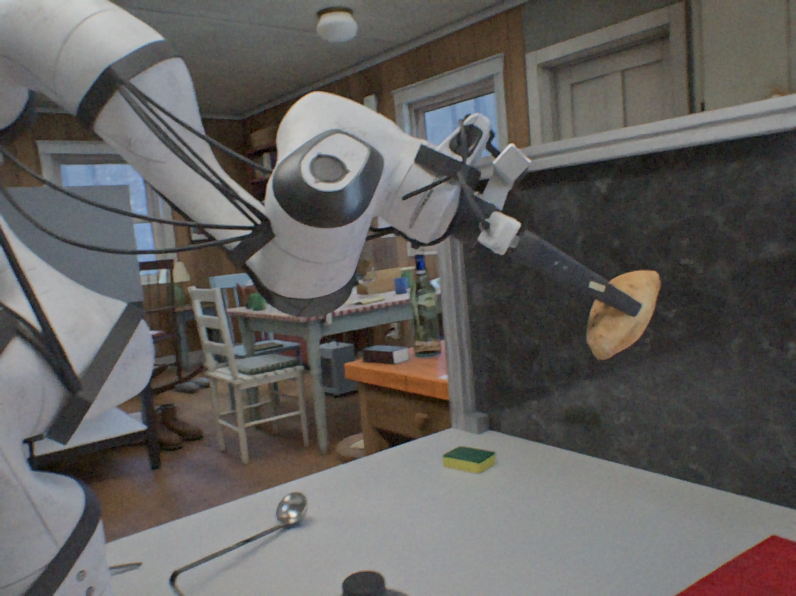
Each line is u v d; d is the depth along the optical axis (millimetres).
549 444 1271
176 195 658
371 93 5115
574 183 1144
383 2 3824
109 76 575
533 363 1275
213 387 3682
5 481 490
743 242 932
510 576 820
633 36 3407
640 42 3486
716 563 807
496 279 1323
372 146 597
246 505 1114
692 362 1017
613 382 1136
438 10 4053
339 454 2157
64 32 586
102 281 3299
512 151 592
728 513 933
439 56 4494
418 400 1713
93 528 546
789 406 913
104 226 3295
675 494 1010
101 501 3121
